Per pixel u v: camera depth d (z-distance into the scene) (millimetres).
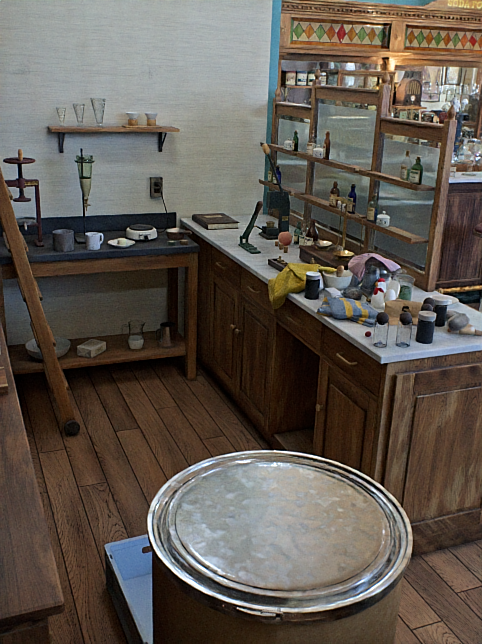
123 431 3750
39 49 3891
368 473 2658
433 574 2767
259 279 3461
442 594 2662
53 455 3498
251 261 3552
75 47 3955
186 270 4176
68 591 2608
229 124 4427
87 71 4019
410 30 7986
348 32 7723
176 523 1533
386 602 1414
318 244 3568
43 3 3825
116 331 4602
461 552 2900
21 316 4340
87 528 2962
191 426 3827
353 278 3189
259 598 1335
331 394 2880
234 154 4503
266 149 3835
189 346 4301
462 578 2750
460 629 2498
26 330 4381
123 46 4046
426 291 3155
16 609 1284
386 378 2488
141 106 4193
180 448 3605
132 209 4377
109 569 2592
